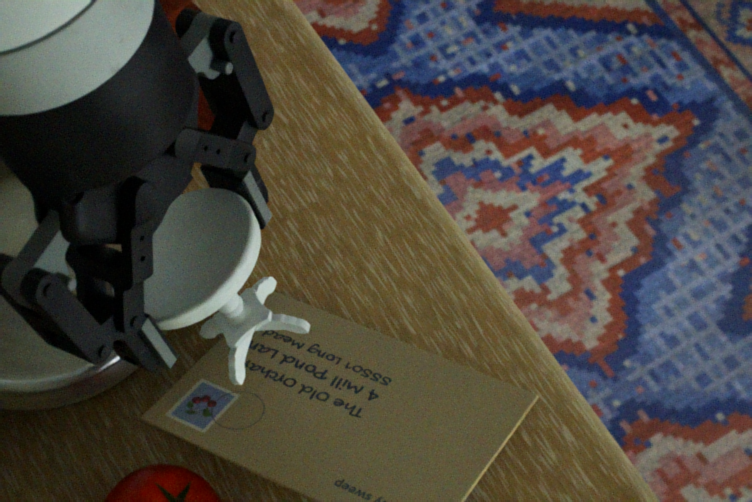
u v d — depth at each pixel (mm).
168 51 456
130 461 693
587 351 1824
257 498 687
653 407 1789
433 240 761
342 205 770
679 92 2033
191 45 521
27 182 472
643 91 2031
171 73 459
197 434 656
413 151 1965
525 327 738
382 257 755
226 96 567
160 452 696
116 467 692
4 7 394
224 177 569
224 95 567
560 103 2015
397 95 2011
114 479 689
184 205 580
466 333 735
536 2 2104
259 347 704
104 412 705
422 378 684
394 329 734
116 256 520
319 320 720
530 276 1875
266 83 808
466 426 657
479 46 2060
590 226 1917
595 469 701
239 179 565
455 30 2072
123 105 442
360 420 662
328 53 821
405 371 688
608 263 1889
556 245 1900
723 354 1829
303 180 777
